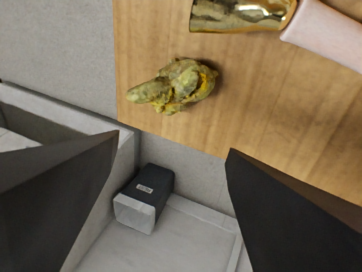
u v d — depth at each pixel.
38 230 0.060
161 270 1.351
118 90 0.224
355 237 0.055
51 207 0.064
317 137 0.179
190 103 0.203
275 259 0.080
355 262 0.054
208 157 1.434
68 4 1.245
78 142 0.085
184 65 0.167
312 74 0.158
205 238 1.514
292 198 0.075
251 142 0.201
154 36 0.184
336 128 0.171
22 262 0.057
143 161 1.661
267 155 0.202
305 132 0.180
